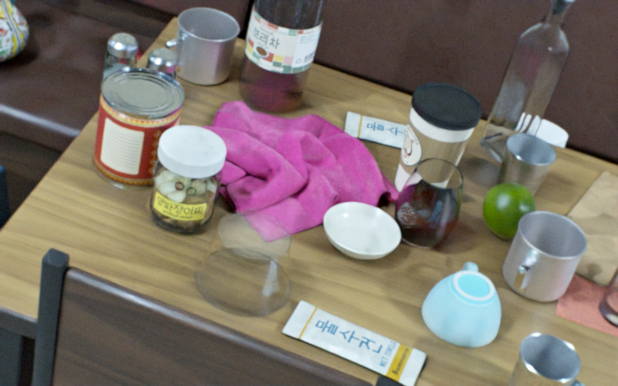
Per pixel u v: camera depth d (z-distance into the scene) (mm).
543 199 1664
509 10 2033
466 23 2069
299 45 1614
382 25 2114
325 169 1604
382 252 1452
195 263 1408
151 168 1474
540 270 1452
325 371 1135
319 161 1608
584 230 1623
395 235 1494
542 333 1442
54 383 1265
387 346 1350
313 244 1481
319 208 1521
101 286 1161
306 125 1650
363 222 1521
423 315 1417
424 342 1386
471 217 1595
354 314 1398
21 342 1364
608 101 2084
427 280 1474
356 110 1739
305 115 1700
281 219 1498
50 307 1192
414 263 1494
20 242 1372
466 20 2065
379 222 1517
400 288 1451
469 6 2048
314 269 1445
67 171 1490
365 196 1576
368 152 1604
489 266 1522
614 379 1405
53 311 1194
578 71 2065
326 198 1512
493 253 1545
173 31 1802
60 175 1481
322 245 1483
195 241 1438
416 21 2092
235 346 1147
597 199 1690
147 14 2272
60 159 1505
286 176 1516
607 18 1995
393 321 1403
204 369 1179
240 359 1155
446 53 2113
